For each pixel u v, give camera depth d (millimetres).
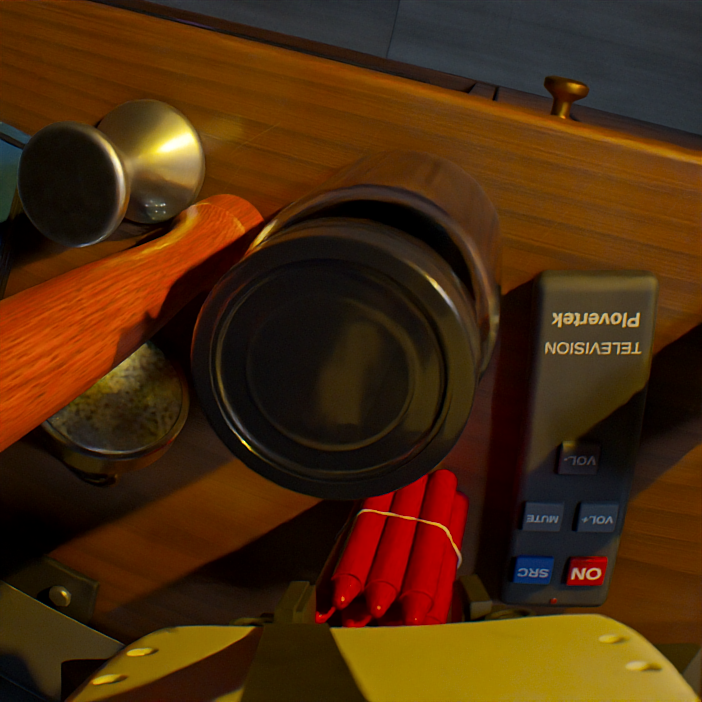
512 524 279
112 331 210
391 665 93
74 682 123
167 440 306
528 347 288
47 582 374
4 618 304
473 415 304
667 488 271
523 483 278
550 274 283
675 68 803
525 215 300
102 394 316
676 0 803
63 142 291
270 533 335
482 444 302
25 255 384
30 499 384
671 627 262
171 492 354
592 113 585
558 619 115
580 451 267
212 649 110
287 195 336
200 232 300
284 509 333
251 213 332
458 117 311
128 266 241
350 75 328
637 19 820
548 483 273
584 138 292
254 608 337
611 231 287
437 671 88
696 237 274
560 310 276
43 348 181
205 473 348
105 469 296
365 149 324
